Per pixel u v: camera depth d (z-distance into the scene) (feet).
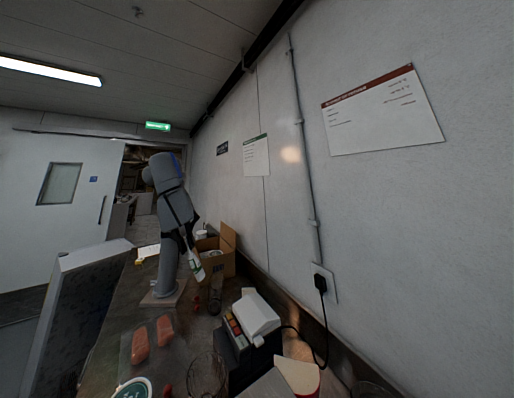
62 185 6.737
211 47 3.807
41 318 3.740
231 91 4.976
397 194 1.289
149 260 3.600
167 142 9.138
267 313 1.715
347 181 1.639
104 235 6.820
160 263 2.557
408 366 1.131
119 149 7.898
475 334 0.922
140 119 8.263
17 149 6.273
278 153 2.648
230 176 4.277
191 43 3.686
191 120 8.518
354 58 1.723
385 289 1.286
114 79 4.956
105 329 1.949
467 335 0.944
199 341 1.787
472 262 0.958
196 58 4.147
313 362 1.567
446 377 0.990
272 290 2.309
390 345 1.224
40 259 5.833
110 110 7.145
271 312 1.742
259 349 1.503
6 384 3.674
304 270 1.959
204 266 2.794
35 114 6.913
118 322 2.042
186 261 3.531
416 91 1.253
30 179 6.229
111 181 7.416
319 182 1.919
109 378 1.466
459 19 1.112
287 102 2.599
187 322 2.026
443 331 1.020
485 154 0.961
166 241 2.611
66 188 6.771
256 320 1.638
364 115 1.560
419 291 1.127
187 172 9.369
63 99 6.118
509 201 0.880
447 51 1.143
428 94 1.202
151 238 12.679
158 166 1.575
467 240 0.981
